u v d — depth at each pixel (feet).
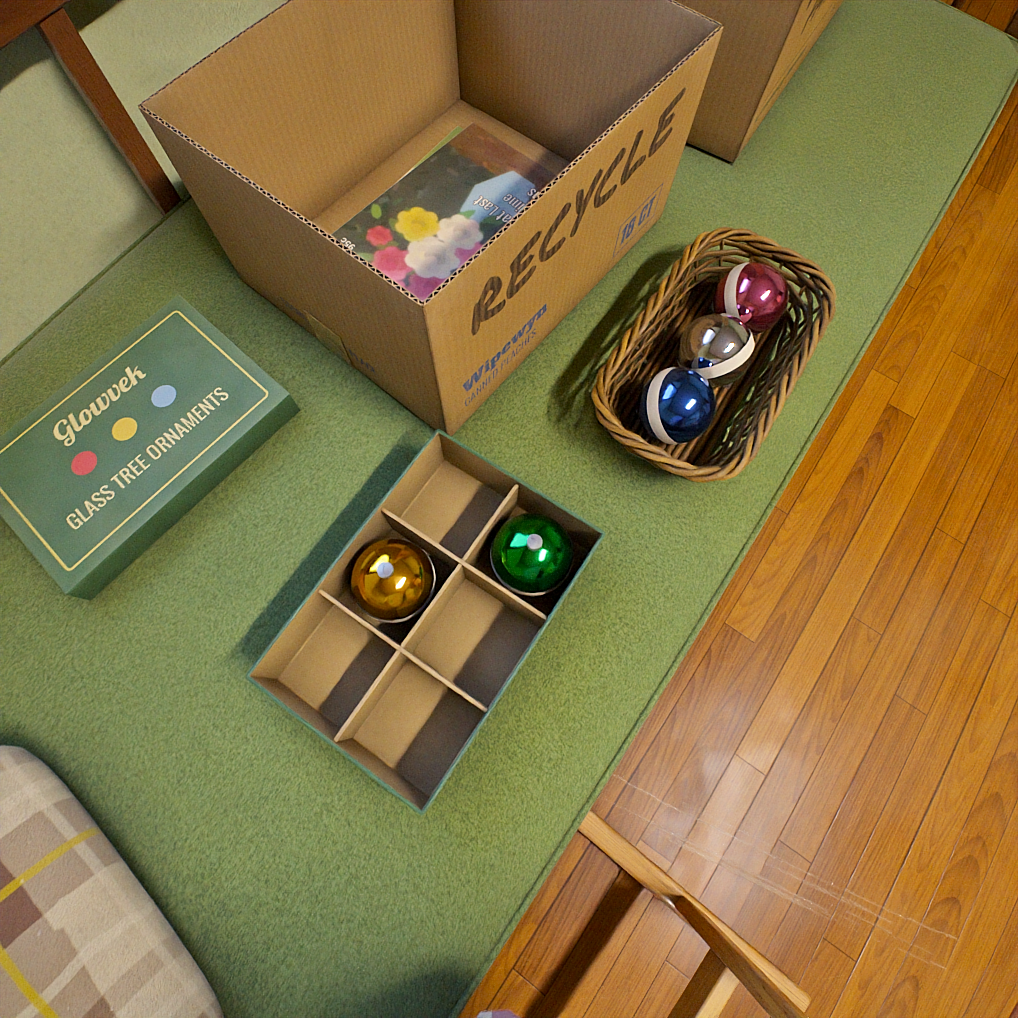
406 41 1.939
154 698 1.604
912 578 3.196
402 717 1.554
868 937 2.642
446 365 1.473
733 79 1.944
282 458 1.830
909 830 2.786
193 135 1.583
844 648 3.080
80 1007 1.146
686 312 1.949
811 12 1.916
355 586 1.492
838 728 2.949
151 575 1.719
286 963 1.388
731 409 1.823
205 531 1.758
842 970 2.601
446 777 1.328
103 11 1.874
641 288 2.028
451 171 2.138
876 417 3.527
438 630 1.629
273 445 1.845
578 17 1.734
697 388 1.600
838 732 2.943
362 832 1.484
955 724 2.941
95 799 1.521
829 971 2.601
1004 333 3.713
